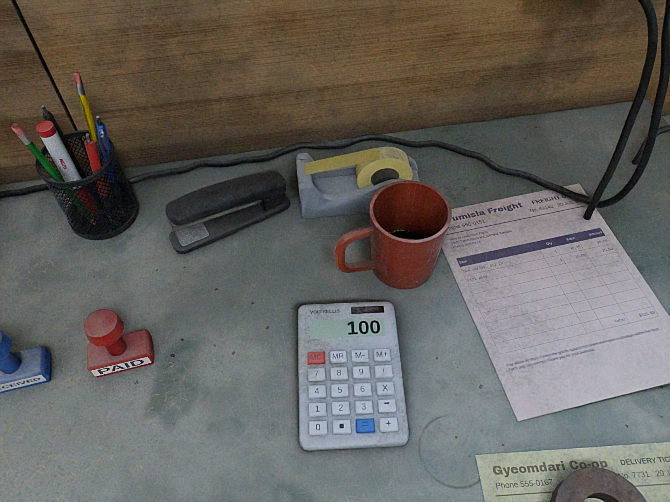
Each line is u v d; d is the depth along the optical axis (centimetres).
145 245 66.0
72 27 58.5
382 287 62.5
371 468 50.9
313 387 53.7
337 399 53.3
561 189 69.5
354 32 65.1
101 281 63.1
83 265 64.4
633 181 62.1
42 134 57.6
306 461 51.3
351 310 58.4
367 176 66.4
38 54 60.3
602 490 47.9
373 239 58.1
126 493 49.7
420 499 49.3
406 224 63.7
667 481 50.0
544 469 50.7
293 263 64.4
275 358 57.4
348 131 76.9
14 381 53.8
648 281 62.8
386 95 73.2
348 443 51.1
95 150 57.8
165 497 49.5
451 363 57.0
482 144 76.0
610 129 77.7
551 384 55.4
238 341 58.6
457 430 53.0
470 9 65.5
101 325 51.1
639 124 78.3
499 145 75.9
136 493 49.7
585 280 62.4
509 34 69.3
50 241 66.5
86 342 58.6
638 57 76.1
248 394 55.1
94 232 65.4
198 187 71.5
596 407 54.2
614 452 51.5
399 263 57.7
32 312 60.7
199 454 51.7
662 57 53.0
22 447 52.2
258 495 49.6
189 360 57.3
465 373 56.4
